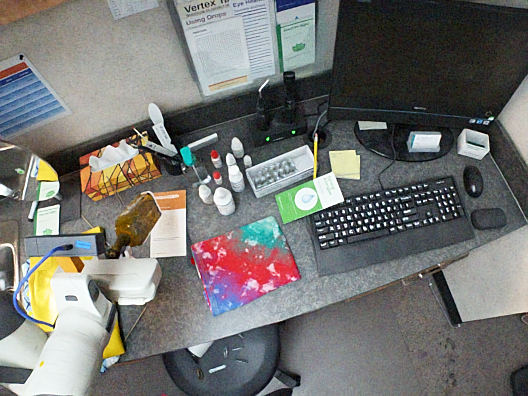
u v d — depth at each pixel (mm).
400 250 831
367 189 911
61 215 927
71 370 364
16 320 366
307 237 868
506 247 989
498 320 1458
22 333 373
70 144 902
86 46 644
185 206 913
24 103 707
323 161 952
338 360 1454
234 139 901
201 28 660
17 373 358
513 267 971
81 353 388
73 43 624
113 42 662
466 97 780
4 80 630
